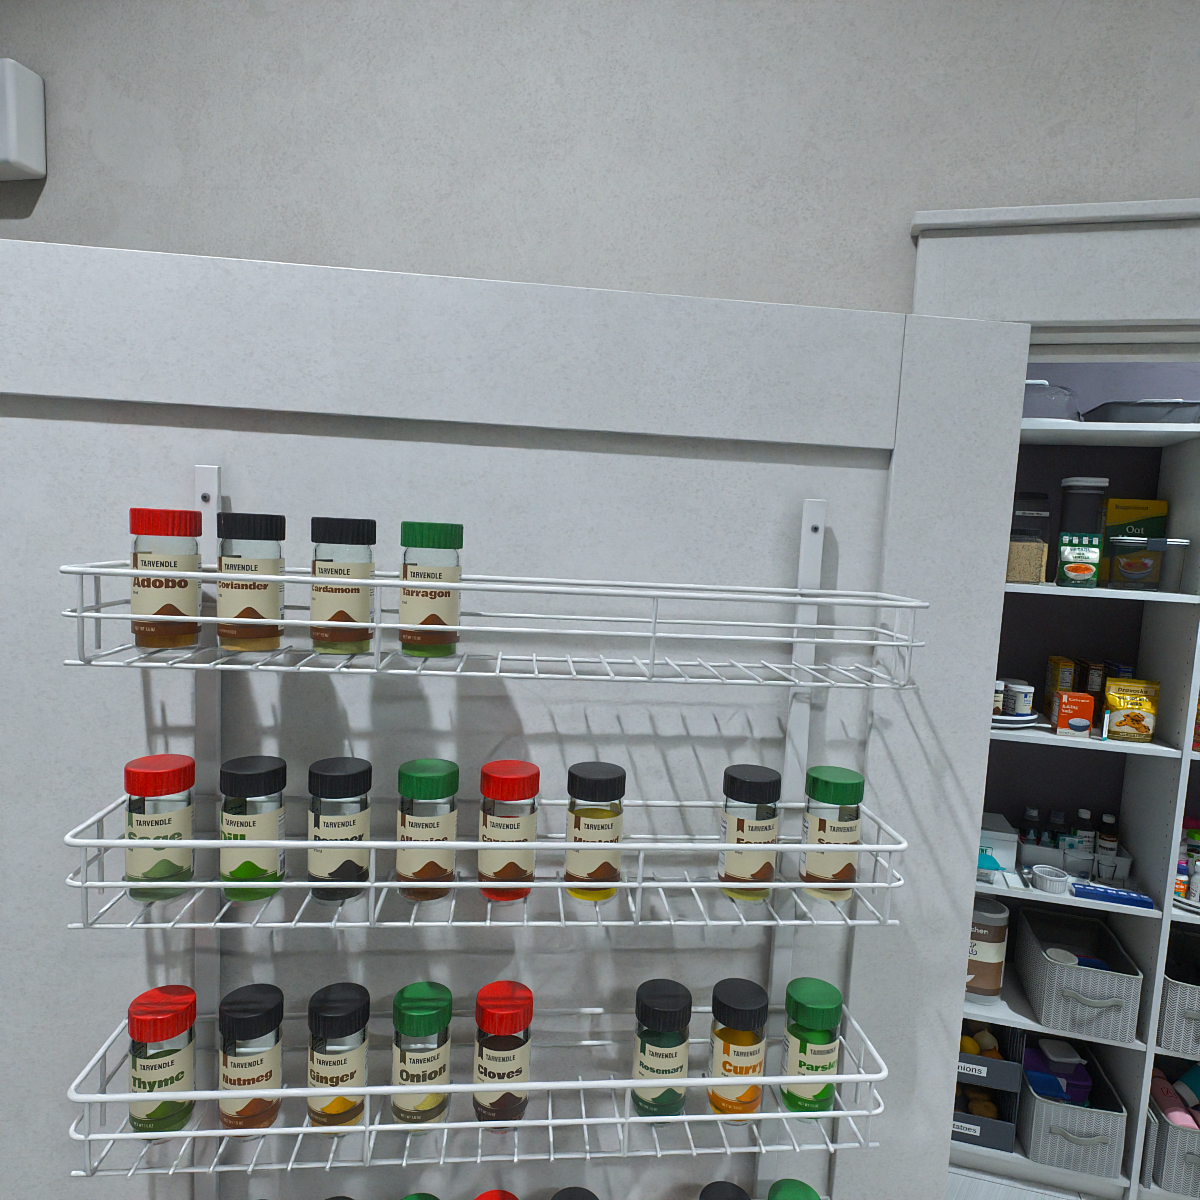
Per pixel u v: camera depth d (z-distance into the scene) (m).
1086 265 0.709
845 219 0.771
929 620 0.714
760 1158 0.742
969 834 0.740
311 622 0.555
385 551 0.668
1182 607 2.189
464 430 0.664
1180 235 0.690
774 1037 0.728
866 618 0.717
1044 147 0.726
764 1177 0.744
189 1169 0.595
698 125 0.797
